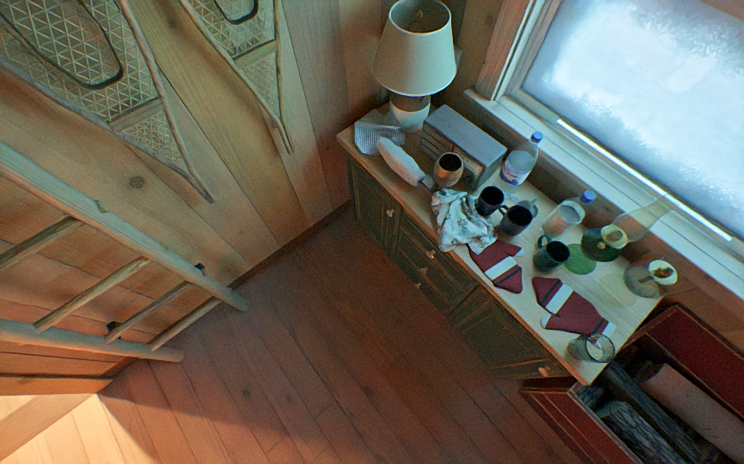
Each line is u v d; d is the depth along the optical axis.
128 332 1.574
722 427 1.214
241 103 1.094
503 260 1.139
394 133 1.390
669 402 1.291
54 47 0.665
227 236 1.550
